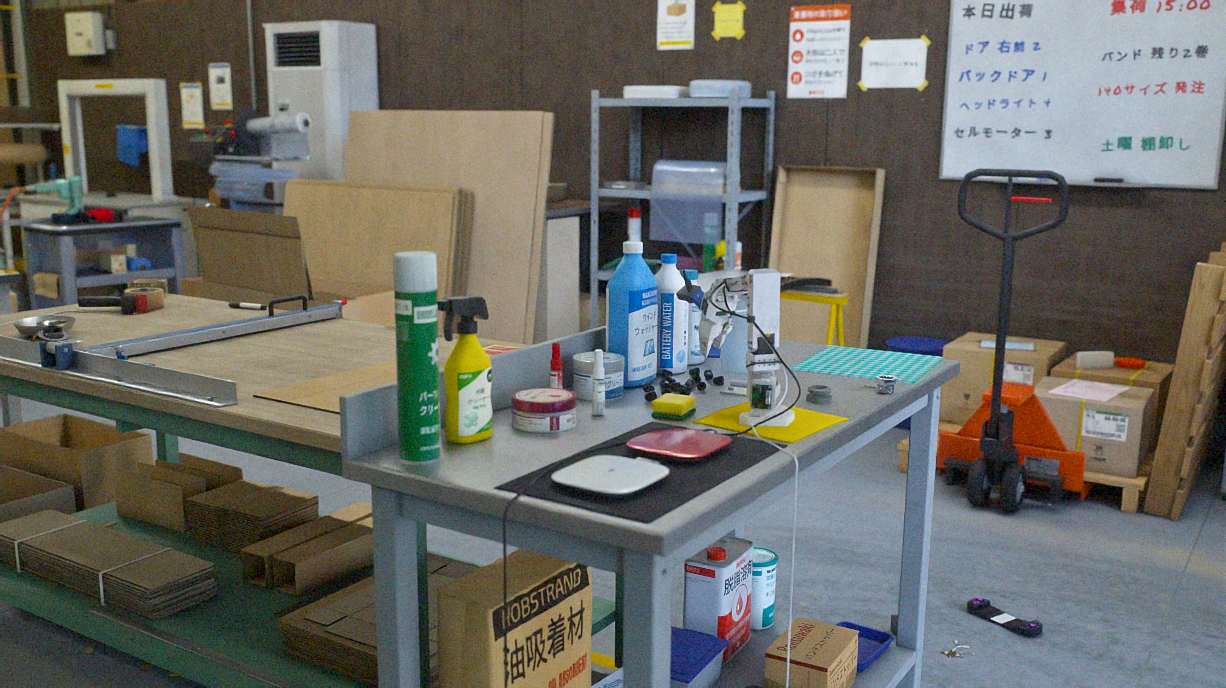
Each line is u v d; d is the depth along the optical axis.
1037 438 4.142
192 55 7.814
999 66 4.941
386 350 2.829
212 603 2.833
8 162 8.490
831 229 5.450
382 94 6.927
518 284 5.560
